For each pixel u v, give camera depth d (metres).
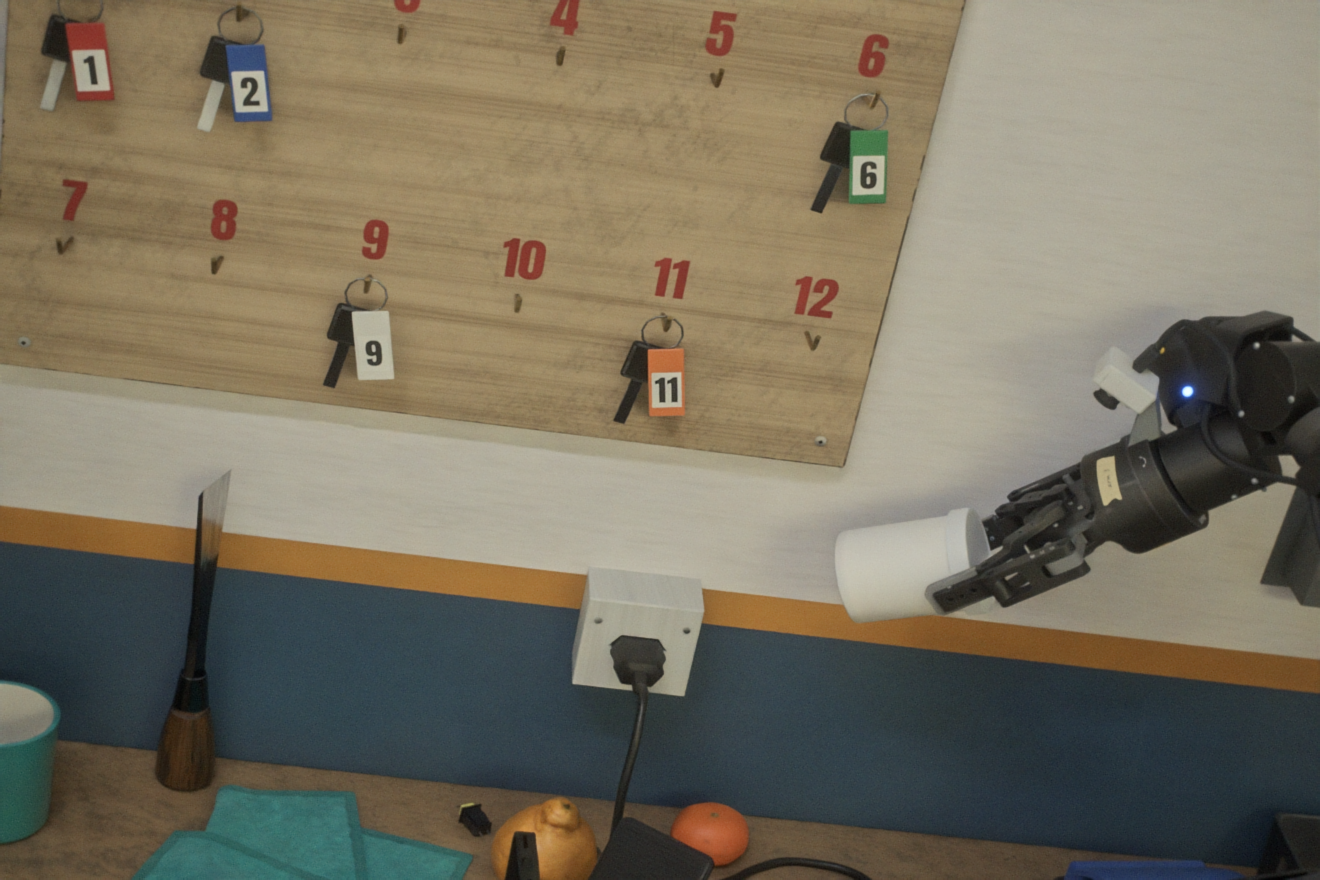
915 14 1.279
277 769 1.542
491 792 1.557
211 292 1.354
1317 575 1.440
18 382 1.398
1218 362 1.282
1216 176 1.350
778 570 1.482
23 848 1.417
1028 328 1.398
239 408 1.411
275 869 1.430
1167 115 1.330
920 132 1.314
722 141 1.314
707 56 1.288
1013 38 1.304
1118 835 1.601
